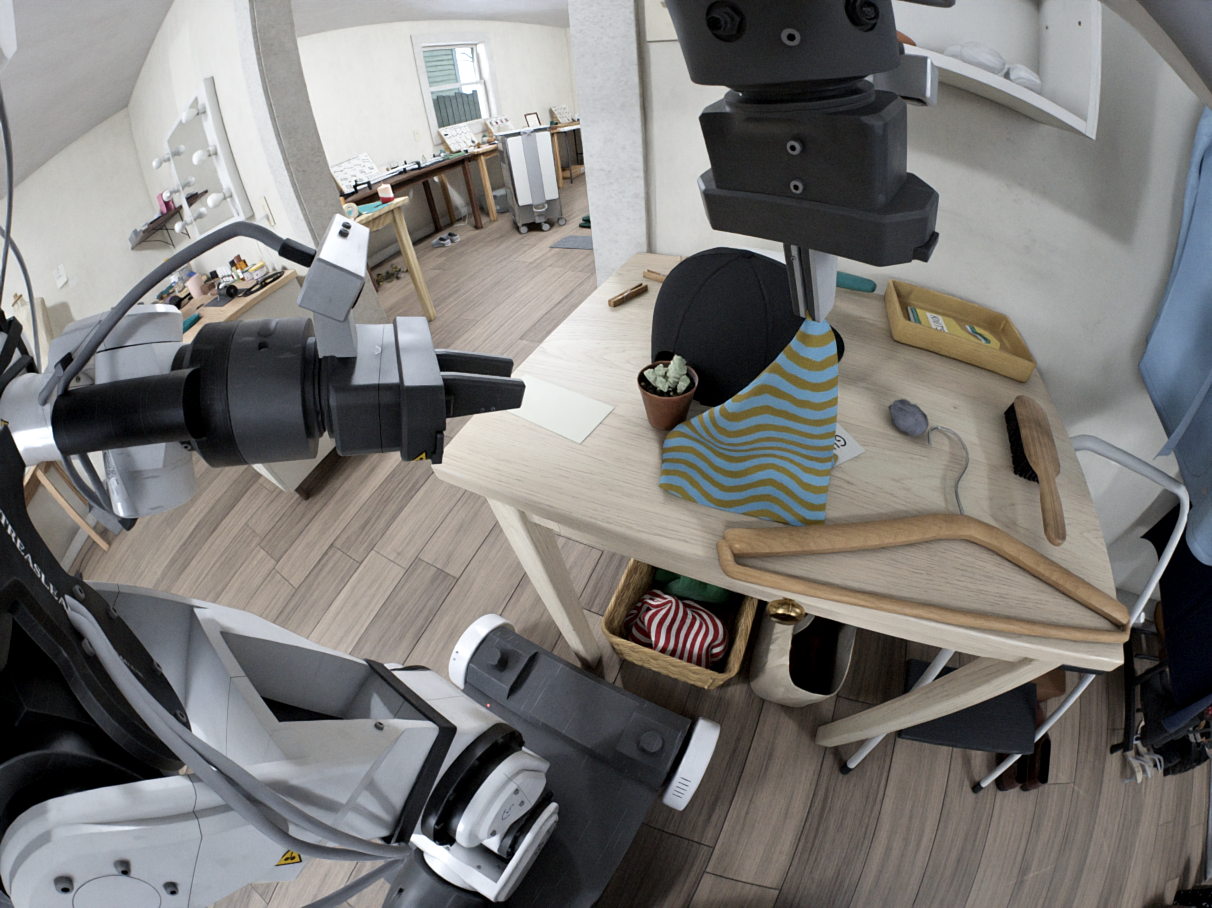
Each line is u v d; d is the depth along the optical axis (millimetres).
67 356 92
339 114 2268
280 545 1244
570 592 651
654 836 681
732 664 783
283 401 174
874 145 107
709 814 704
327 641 1006
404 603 1093
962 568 263
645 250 697
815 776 728
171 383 123
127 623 120
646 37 427
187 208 1084
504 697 746
